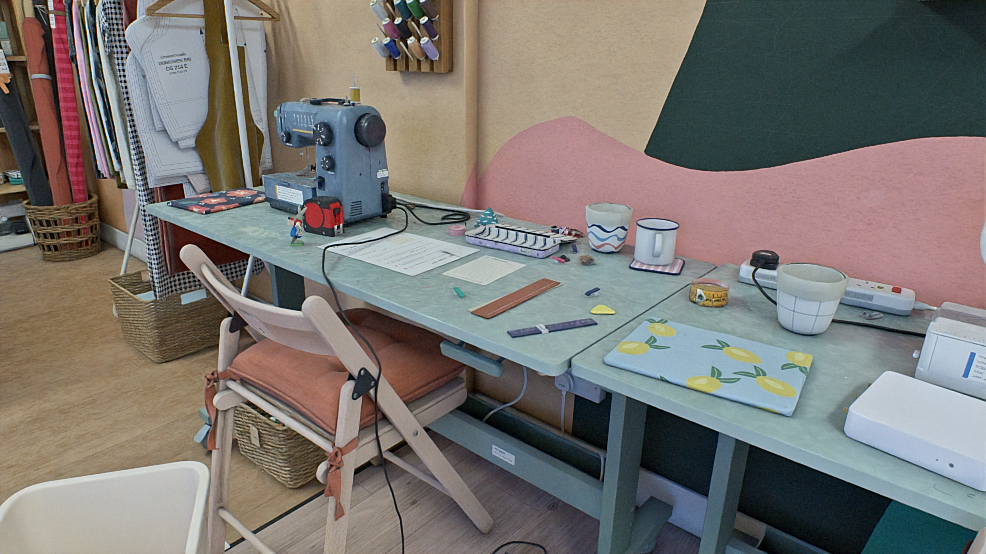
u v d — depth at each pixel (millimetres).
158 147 1945
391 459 1631
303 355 1278
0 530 881
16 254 3607
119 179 2306
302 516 1611
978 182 1026
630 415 1179
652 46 1335
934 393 735
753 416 747
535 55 1535
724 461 1070
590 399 1651
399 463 1613
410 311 1045
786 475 1380
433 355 1317
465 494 1441
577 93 1485
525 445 1479
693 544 1538
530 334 954
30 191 3451
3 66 3270
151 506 1018
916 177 1082
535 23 1512
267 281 2633
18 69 3659
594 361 877
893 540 1262
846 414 754
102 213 3826
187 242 2207
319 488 1716
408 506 1654
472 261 1285
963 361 764
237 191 1839
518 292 1117
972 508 595
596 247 1349
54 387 2197
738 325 1001
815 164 1184
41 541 972
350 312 1491
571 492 1387
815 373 851
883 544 1277
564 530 1579
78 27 2122
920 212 1091
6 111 3307
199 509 918
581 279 1195
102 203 3780
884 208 1126
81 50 2143
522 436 1660
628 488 1263
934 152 1056
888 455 676
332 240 1416
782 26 1161
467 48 1619
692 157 1340
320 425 1173
